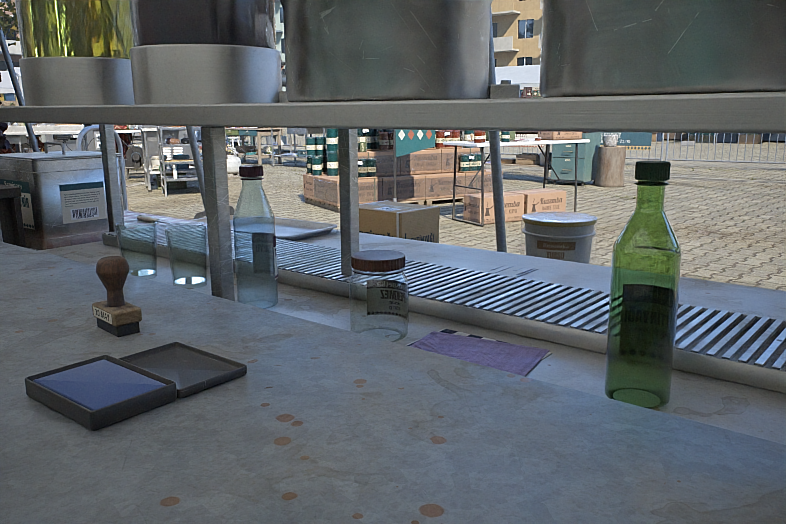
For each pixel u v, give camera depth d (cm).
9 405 56.5
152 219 223.9
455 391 58.2
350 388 59.0
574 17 62.9
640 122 57.8
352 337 72.2
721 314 97.2
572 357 88.9
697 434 50.4
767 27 55.0
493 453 47.7
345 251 121.4
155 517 40.7
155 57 106.4
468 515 40.5
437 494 42.7
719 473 45.1
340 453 47.9
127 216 238.6
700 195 877.8
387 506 41.5
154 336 73.2
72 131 860.4
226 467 46.2
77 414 52.6
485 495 42.6
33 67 130.8
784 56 55.6
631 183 1024.9
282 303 114.8
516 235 613.3
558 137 688.4
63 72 129.7
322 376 61.7
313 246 148.2
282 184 1053.7
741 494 42.7
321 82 83.2
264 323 77.3
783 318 104.7
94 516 40.9
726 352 82.3
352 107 77.4
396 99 81.5
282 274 127.3
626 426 51.7
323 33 81.7
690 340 86.5
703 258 513.9
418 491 43.1
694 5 55.7
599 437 50.0
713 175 1127.6
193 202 852.8
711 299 115.2
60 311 82.7
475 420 52.8
